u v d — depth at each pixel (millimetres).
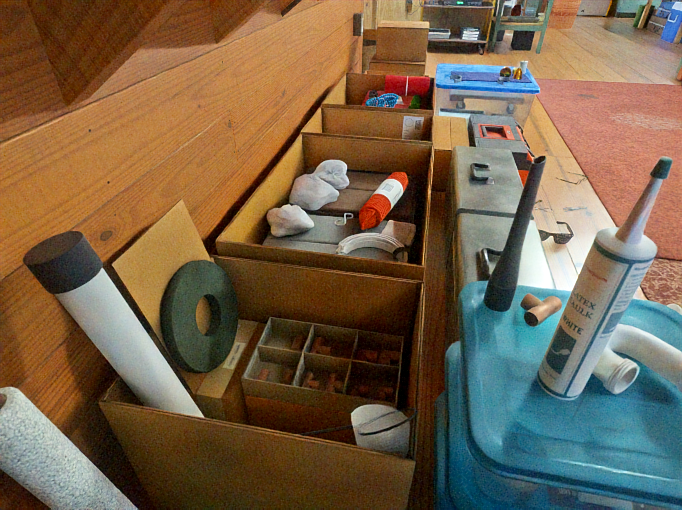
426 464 885
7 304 522
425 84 1904
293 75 1506
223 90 1004
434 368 1087
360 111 1634
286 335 941
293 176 1369
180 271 751
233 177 1113
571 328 466
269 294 911
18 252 528
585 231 1625
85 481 549
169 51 780
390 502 607
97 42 513
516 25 4264
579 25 5958
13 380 543
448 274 1292
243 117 1131
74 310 526
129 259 659
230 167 1088
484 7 4017
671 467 670
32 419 487
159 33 746
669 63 4014
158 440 631
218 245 910
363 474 577
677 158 2185
